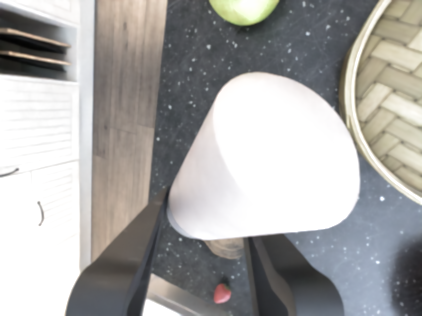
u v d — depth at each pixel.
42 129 1.290
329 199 0.061
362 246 0.268
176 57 0.316
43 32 1.449
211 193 0.073
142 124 1.488
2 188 1.181
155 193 0.379
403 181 0.214
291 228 0.063
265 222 0.064
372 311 0.277
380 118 0.204
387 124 0.202
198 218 0.095
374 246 0.262
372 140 0.215
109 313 0.077
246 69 0.281
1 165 1.151
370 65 0.202
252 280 0.124
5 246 1.266
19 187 1.256
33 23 1.416
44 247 1.489
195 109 0.320
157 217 0.119
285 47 0.259
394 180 0.202
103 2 1.426
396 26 0.188
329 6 0.236
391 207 0.248
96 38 1.503
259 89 0.070
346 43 0.236
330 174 0.065
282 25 0.256
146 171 1.552
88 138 1.676
